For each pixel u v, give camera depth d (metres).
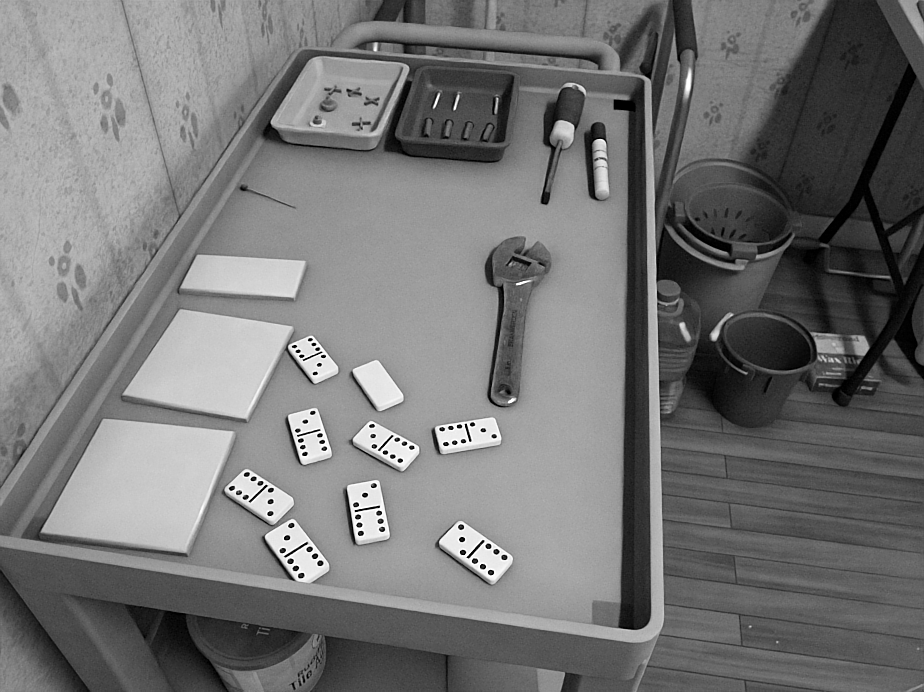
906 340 1.871
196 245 0.802
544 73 1.024
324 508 0.590
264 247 0.803
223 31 0.937
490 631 0.508
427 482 0.608
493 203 0.862
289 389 0.671
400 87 0.981
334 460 0.621
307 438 0.626
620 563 0.562
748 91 1.879
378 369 0.679
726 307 1.771
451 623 0.508
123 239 0.773
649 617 0.509
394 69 1.027
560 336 0.721
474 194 0.873
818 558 1.464
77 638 0.624
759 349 1.709
